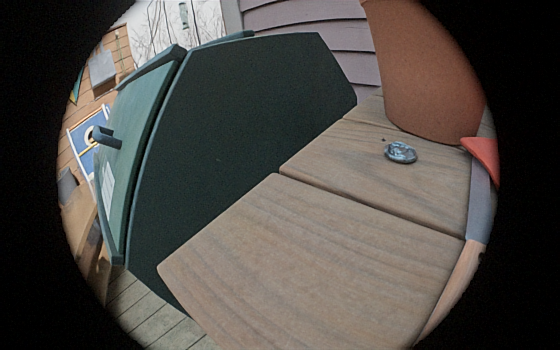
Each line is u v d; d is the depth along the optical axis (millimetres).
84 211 885
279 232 98
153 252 168
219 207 222
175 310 821
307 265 81
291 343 54
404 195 102
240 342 56
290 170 139
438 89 109
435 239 75
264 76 218
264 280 78
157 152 153
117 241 147
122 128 207
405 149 127
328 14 484
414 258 71
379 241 83
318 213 104
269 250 90
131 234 147
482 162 90
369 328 53
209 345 667
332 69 321
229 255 91
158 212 166
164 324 743
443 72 98
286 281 76
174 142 163
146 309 806
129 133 174
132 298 854
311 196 115
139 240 154
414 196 99
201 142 184
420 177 110
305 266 81
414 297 57
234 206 118
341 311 62
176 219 183
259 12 622
